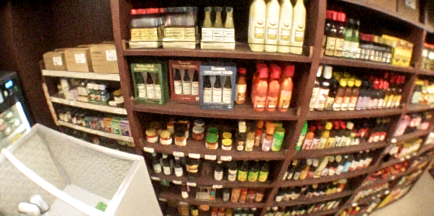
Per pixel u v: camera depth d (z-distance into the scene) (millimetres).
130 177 705
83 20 1215
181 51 788
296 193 1133
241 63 1187
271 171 1173
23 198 654
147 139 1068
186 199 1218
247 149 995
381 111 776
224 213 1317
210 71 847
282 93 851
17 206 567
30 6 960
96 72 1093
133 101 926
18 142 740
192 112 893
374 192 1122
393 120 821
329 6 966
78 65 1100
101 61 1062
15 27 848
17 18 852
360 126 965
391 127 830
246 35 1117
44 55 1113
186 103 890
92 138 1441
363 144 907
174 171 1201
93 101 1190
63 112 1290
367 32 970
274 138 966
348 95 799
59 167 1105
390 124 847
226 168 1233
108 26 1212
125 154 841
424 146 865
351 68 1086
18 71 942
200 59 936
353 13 947
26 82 1011
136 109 932
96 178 1030
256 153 988
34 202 586
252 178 1083
